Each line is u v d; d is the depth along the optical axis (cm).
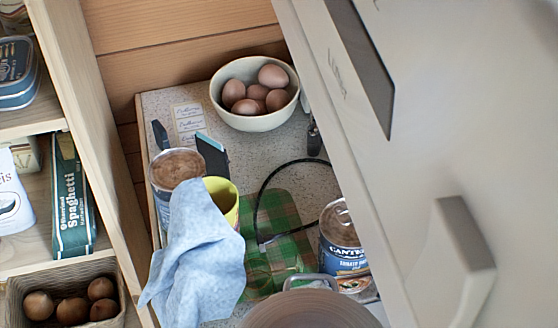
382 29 16.2
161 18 124.7
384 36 16.2
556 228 9.9
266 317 86.9
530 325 11.4
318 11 22.6
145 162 123.3
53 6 89.1
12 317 141.2
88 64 114.3
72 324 144.6
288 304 88.0
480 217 12.6
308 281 105.7
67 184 121.3
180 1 123.0
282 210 114.7
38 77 100.9
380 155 18.6
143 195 156.9
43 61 104.6
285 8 28.7
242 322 87.4
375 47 17.1
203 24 127.6
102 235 120.8
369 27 17.3
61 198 119.4
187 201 99.6
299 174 119.8
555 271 10.2
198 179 102.5
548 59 9.3
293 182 118.7
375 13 16.5
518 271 11.5
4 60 98.1
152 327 138.5
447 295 13.5
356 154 21.3
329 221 99.0
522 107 10.2
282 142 124.8
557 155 9.5
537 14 9.5
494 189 11.8
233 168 121.3
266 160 122.2
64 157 125.4
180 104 132.3
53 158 125.7
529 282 11.1
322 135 26.1
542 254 10.5
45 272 148.3
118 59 129.0
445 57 12.8
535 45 9.5
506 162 11.1
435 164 14.5
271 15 129.4
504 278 12.1
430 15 13.1
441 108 13.5
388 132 17.2
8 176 113.3
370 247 21.8
